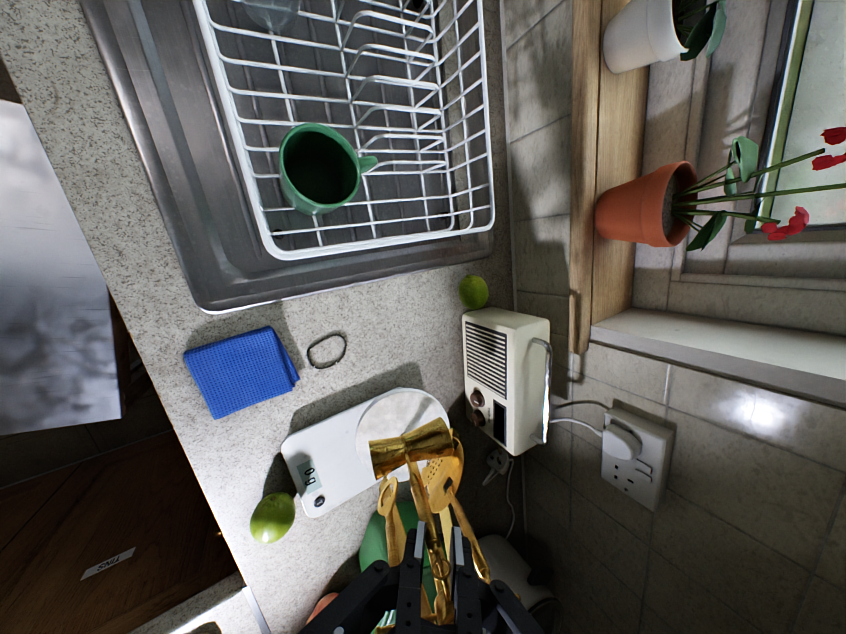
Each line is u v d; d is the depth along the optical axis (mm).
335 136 290
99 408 429
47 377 397
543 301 557
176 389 351
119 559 552
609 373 475
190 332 347
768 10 347
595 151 410
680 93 415
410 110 338
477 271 556
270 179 363
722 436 362
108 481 771
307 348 421
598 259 462
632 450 417
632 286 534
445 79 452
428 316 518
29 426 397
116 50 276
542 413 506
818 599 323
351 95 392
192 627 411
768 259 395
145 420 1051
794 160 301
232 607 435
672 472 427
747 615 388
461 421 610
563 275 504
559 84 428
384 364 490
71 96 269
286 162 330
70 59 265
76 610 476
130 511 662
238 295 363
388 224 452
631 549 524
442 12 430
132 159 296
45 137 266
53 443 941
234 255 359
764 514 345
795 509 321
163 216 314
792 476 316
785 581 344
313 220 378
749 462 345
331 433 445
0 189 348
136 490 725
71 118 271
